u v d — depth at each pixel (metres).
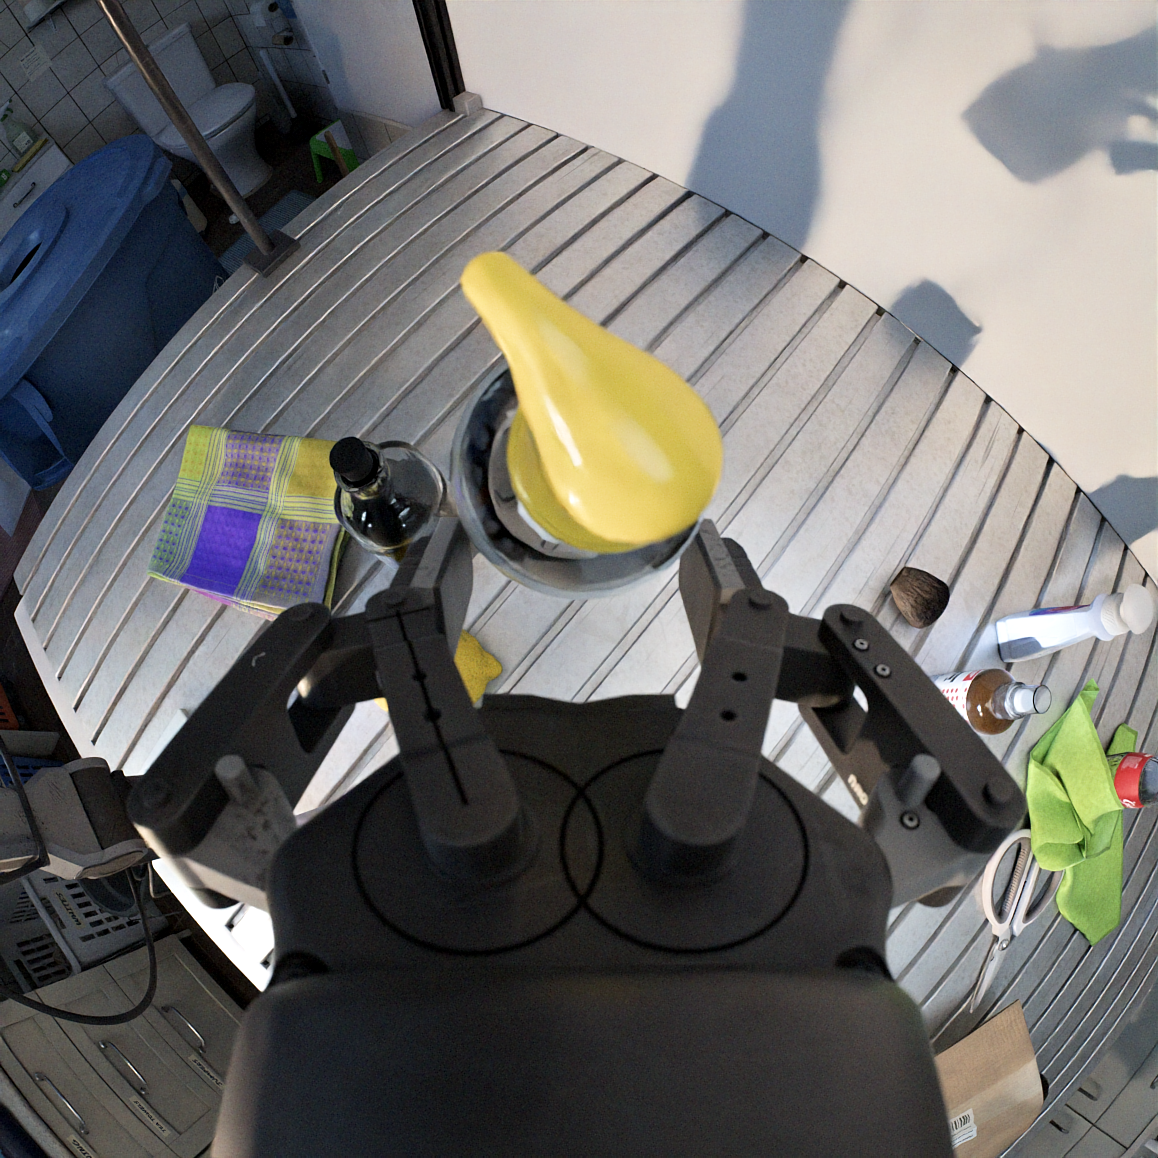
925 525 0.472
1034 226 0.294
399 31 0.750
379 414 0.510
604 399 0.056
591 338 0.056
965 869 0.066
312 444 0.489
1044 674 0.433
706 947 0.053
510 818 0.060
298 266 0.563
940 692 0.086
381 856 0.063
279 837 0.070
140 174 0.598
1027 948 0.361
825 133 0.373
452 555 0.130
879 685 0.088
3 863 0.192
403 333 0.528
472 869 0.059
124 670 0.470
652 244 0.537
